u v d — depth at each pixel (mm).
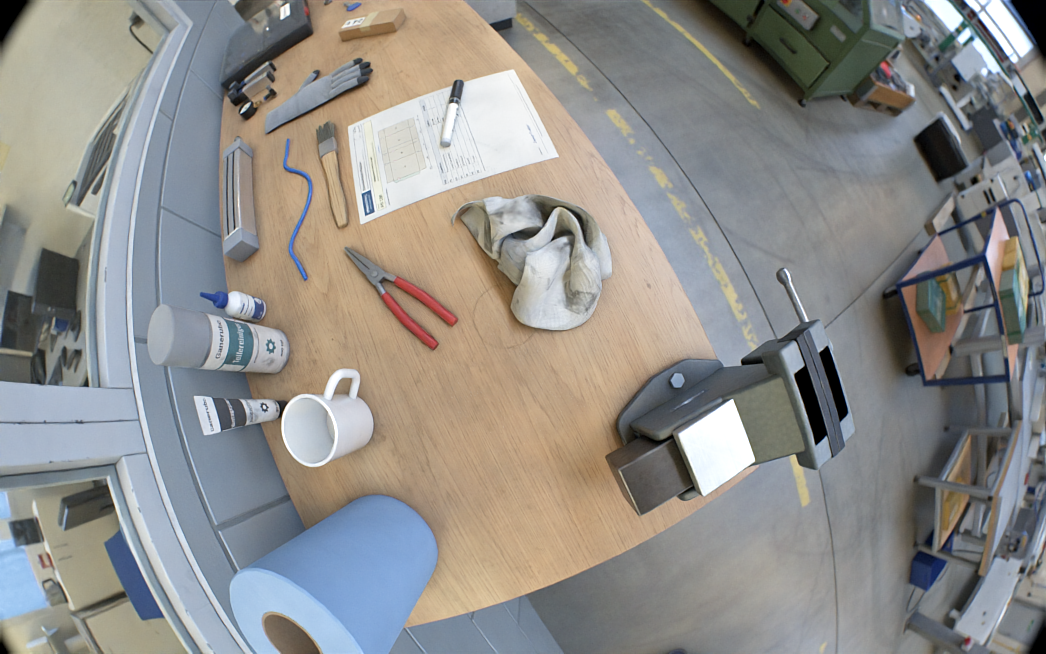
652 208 1317
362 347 422
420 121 457
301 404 342
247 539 303
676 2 1499
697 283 1275
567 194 433
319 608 173
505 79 461
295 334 429
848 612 1006
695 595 1125
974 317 1132
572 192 433
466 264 428
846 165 1314
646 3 1497
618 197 430
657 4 1495
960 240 1210
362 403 401
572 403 404
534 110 451
